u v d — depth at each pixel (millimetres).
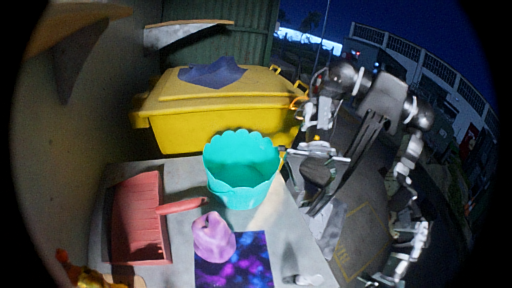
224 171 473
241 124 596
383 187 1557
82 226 174
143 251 229
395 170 325
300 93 695
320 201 665
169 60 1263
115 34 367
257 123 616
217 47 1354
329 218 756
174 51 1238
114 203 293
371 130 412
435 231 808
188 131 540
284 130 689
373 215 1231
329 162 316
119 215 274
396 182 285
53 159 126
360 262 838
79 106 240
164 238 254
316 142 311
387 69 6906
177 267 230
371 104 359
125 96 576
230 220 353
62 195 135
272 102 563
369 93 351
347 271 793
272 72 941
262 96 596
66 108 180
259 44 1457
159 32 720
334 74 396
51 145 122
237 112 555
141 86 793
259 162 480
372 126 404
